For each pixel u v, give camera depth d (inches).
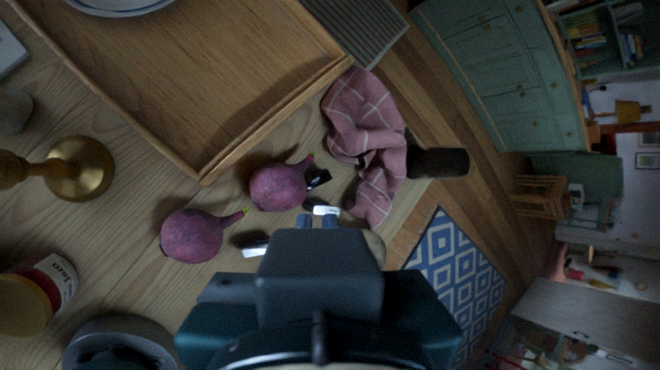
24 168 4.87
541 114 59.72
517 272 102.21
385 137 14.00
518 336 119.72
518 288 105.84
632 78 43.68
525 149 73.89
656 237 81.02
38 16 7.01
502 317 99.67
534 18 40.89
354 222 16.49
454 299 74.40
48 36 6.87
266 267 2.30
